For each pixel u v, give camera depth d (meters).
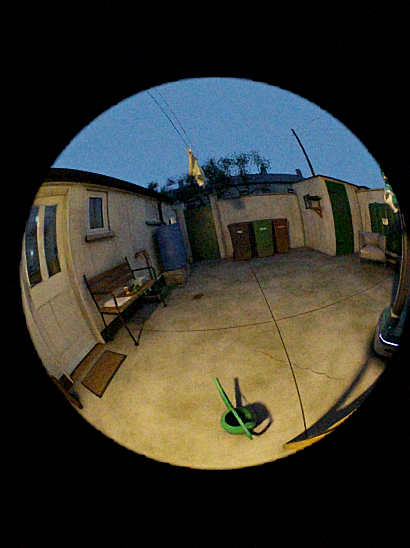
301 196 3.665
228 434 0.362
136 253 2.282
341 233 2.602
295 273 2.389
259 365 0.871
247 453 0.189
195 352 1.139
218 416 0.510
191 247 4.864
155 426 0.392
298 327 1.133
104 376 0.734
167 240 2.861
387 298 0.682
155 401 0.616
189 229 4.721
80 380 0.542
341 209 2.405
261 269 3.001
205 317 1.687
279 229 3.832
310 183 2.817
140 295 2.322
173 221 2.973
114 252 1.773
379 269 1.340
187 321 1.660
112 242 1.731
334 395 0.340
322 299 1.402
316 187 2.615
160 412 0.524
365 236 1.567
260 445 0.231
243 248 3.976
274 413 0.442
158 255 3.198
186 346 1.231
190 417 0.507
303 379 0.606
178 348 1.212
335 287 1.528
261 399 0.579
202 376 0.866
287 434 0.248
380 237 1.073
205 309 1.873
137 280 1.929
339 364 0.545
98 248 1.433
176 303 2.193
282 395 0.555
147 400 0.612
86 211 1.163
